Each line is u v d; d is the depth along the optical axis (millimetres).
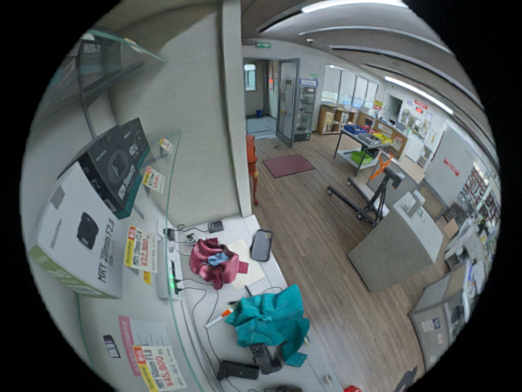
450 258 874
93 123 166
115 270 101
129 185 186
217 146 507
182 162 492
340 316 1017
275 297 493
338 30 875
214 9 151
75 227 57
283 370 278
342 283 1268
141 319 193
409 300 877
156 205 552
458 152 482
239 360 314
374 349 616
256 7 599
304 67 2526
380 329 775
